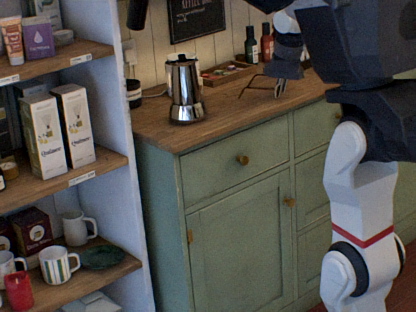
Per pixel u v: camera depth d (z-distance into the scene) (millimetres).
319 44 1524
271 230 2357
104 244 2274
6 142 2022
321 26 1491
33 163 1950
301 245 2474
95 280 2082
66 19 2063
